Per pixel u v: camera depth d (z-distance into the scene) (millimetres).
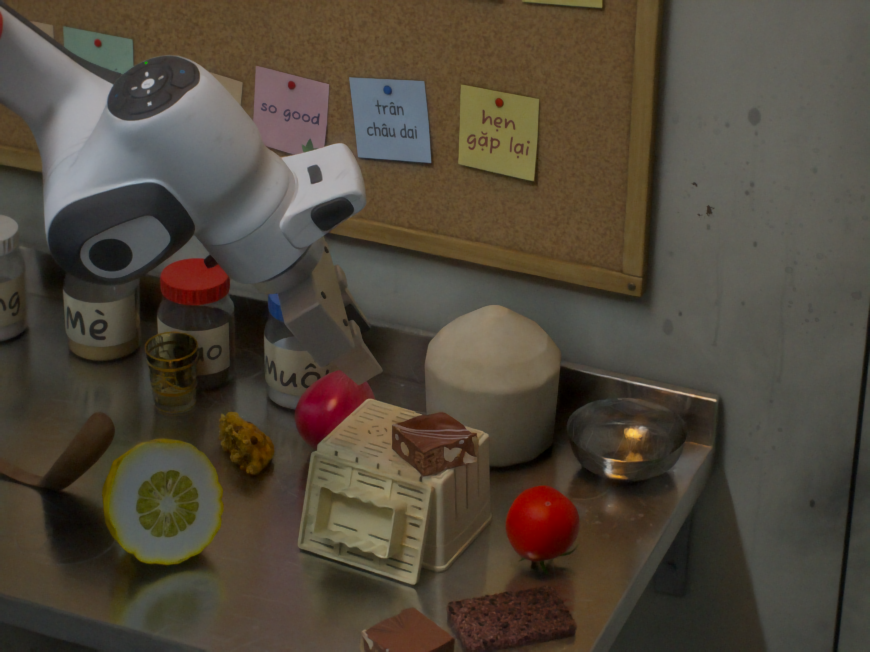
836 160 2125
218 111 1808
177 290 2309
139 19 2330
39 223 2496
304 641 2005
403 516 2072
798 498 2282
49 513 2163
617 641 2432
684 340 2259
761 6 2093
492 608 2035
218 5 2289
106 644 2032
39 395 2341
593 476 2233
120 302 2372
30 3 2371
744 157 2158
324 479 2118
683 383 2279
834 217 2148
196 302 2312
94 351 2389
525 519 2068
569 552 2109
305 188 1879
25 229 2506
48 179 1866
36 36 1866
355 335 1936
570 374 2305
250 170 1835
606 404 2274
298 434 2287
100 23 2349
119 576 2081
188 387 2307
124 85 1816
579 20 2151
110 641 2028
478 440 2078
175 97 1789
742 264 2203
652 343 2274
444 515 2076
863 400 2217
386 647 1957
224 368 2352
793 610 2336
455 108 2237
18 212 2500
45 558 2103
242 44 2297
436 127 2253
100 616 2030
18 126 2439
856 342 2191
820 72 2097
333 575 2088
